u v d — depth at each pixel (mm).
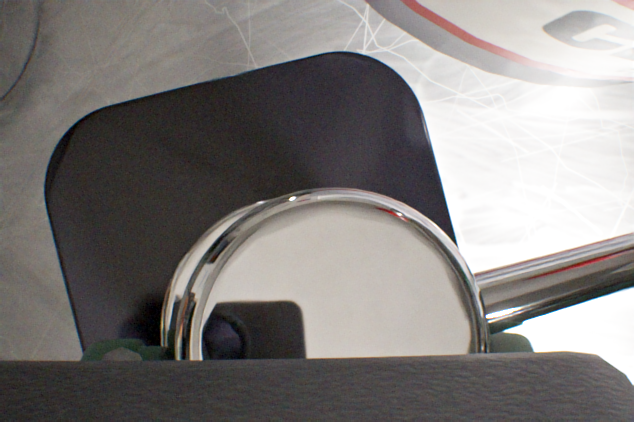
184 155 183
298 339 117
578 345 318
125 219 182
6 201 300
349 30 314
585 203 320
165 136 183
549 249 318
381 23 316
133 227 182
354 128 187
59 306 300
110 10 306
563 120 321
